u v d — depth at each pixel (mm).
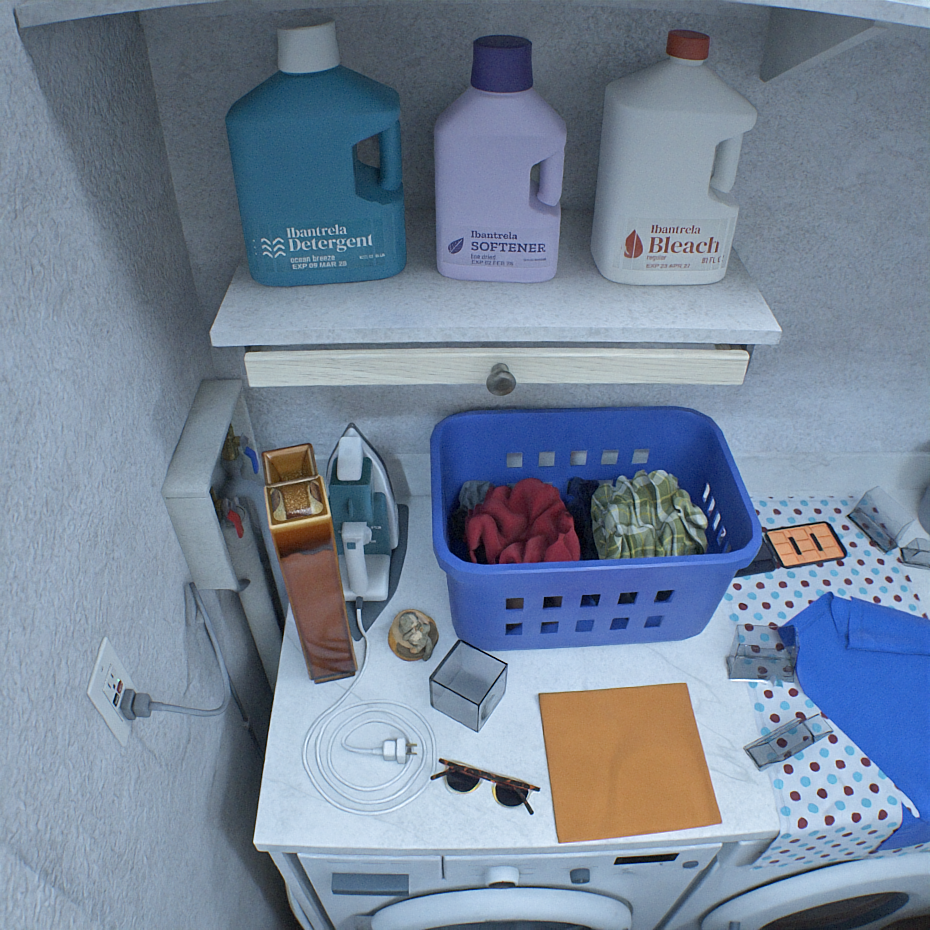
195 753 1068
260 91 752
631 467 1278
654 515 1147
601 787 986
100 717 769
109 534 816
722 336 825
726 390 1241
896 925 1576
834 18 668
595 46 877
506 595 1037
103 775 764
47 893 536
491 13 852
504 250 853
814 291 1109
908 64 865
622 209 819
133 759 847
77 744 712
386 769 1014
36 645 647
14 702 602
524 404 1262
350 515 1114
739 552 996
